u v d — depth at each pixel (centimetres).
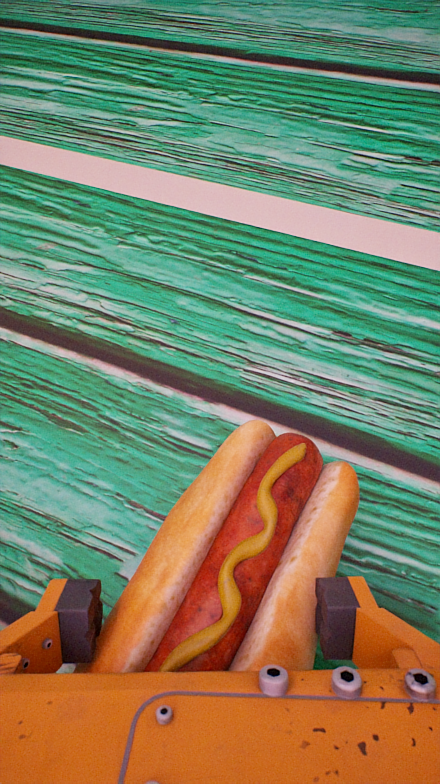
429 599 21.5
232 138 34.7
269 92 36.0
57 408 28.1
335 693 10.4
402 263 28.5
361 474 24.1
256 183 32.7
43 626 13.7
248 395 26.7
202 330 28.7
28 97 40.1
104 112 37.9
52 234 33.6
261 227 31.1
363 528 23.1
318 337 27.4
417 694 10.2
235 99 36.2
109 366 28.7
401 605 21.6
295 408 26.0
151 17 41.9
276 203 31.7
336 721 9.8
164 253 31.5
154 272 31.0
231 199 32.4
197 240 31.5
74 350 29.5
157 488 25.3
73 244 32.9
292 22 38.8
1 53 43.2
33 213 34.7
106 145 36.4
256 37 38.8
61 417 27.8
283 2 40.0
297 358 27.1
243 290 29.4
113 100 38.3
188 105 36.8
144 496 25.3
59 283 31.8
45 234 33.7
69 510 25.6
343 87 35.0
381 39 36.5
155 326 29.3
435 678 10.8
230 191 32.7
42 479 26.5
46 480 26.4
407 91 33.9
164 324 29.3
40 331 30.5
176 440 26.2
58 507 25.7
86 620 14.2
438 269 28.0
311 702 10.2
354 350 26.8
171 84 38.0
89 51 41.3
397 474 23.8
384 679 10.8
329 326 27.6
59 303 31.1
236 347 27.9
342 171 32.0
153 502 25.1
